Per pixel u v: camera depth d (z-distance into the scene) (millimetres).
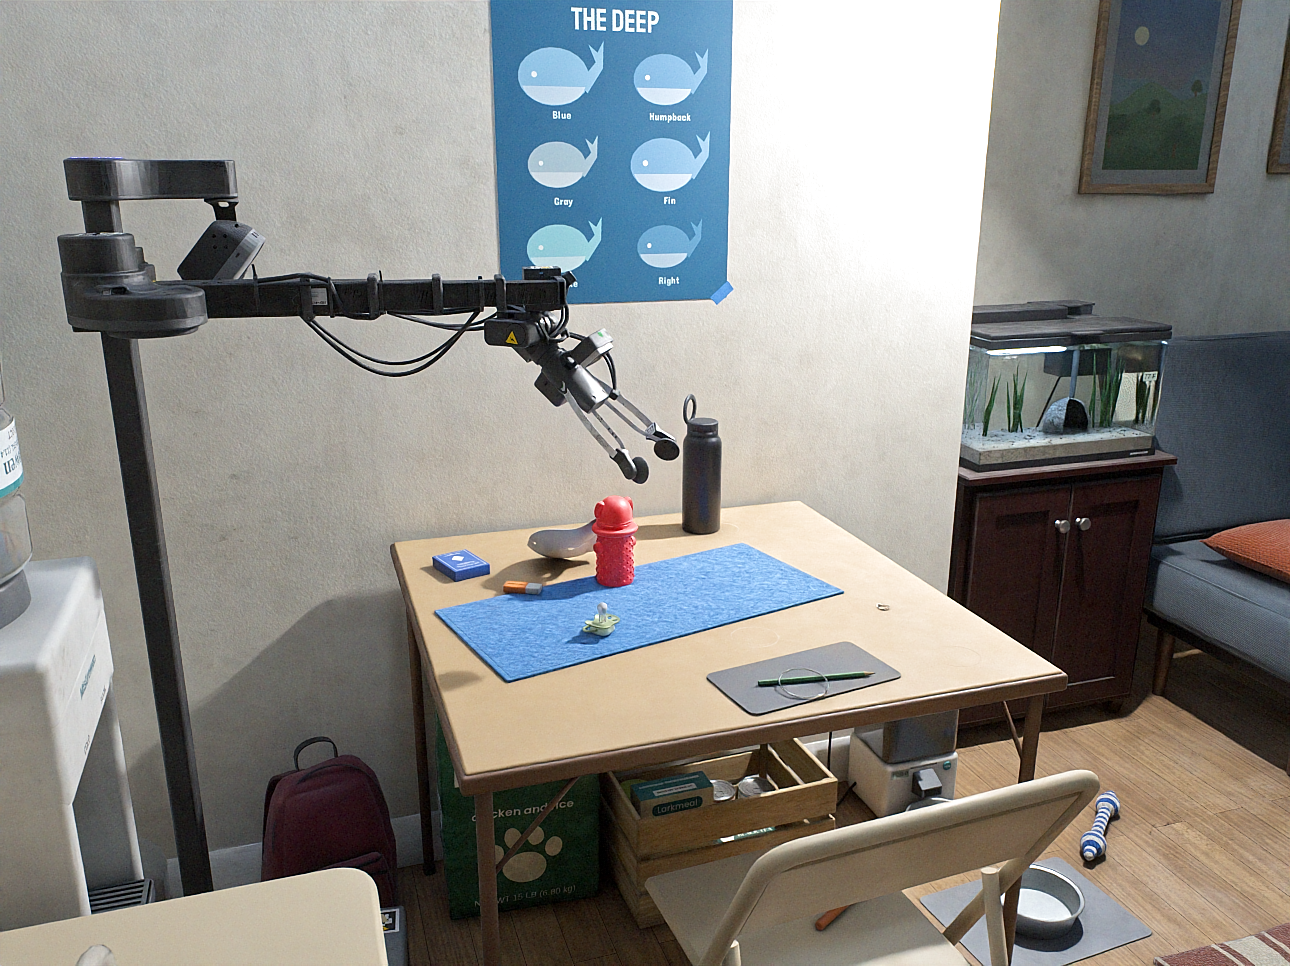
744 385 2200
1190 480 2942
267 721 2073
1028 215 3195
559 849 2090
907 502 2410
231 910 1000
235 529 1953
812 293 2192
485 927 1349
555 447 2106
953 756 2395
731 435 2223
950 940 1437
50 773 1025
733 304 2143
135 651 1956
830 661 1541
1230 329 3565
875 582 1840
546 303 1483
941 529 2461
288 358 1900
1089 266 3315
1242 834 2359
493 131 1905
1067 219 3242
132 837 1365
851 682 1479
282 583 2008
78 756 1083
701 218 2071
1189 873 2229
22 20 1640
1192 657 3204
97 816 1340
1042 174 3171
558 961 1977
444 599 1763
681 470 2208
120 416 1439
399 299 1436
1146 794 2507
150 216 1769
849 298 2222
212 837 2103
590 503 2163
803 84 2064
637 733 1351
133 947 952
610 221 2016
